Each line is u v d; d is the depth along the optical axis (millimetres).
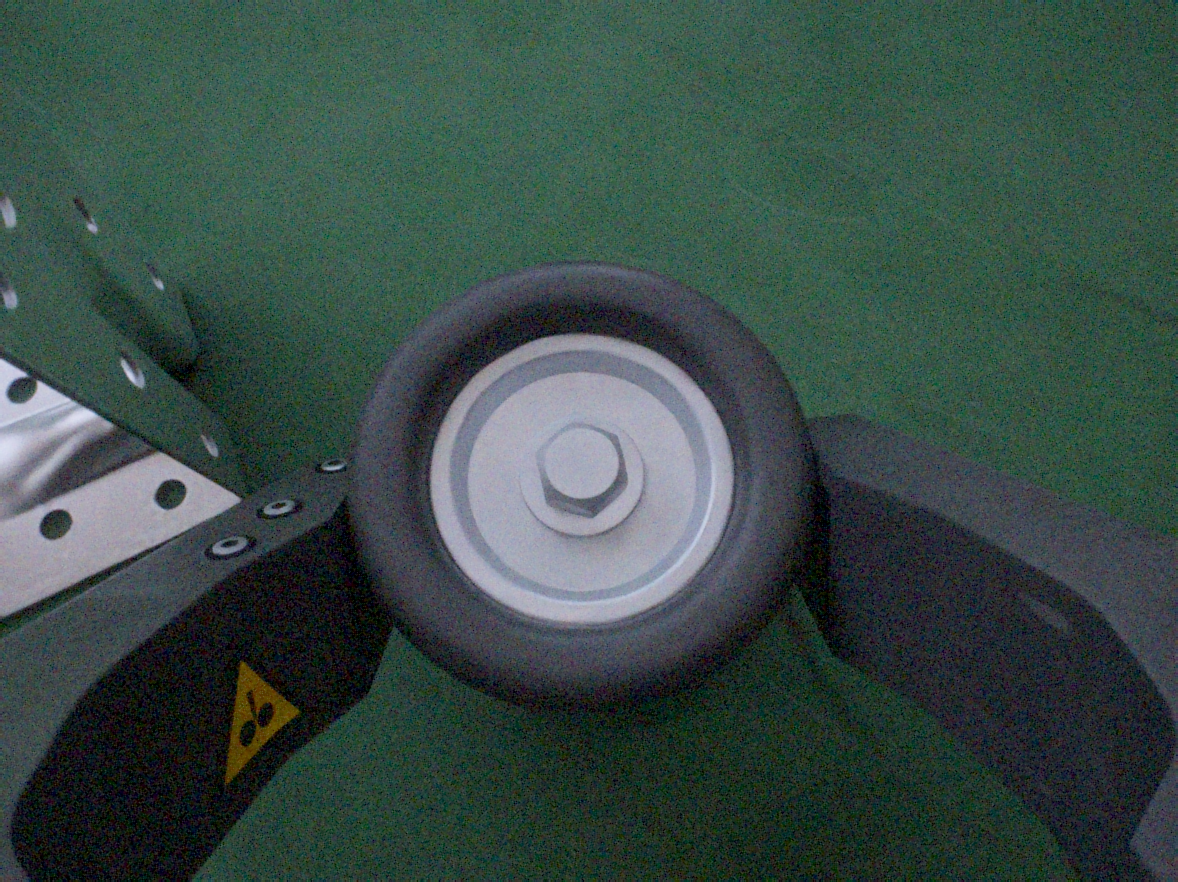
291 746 93
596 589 102
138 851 71
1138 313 158
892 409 151
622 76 178
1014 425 150
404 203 166
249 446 148
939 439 149
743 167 170
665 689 91
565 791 128
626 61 179
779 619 137
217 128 173
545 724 132
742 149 171
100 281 122
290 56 180
